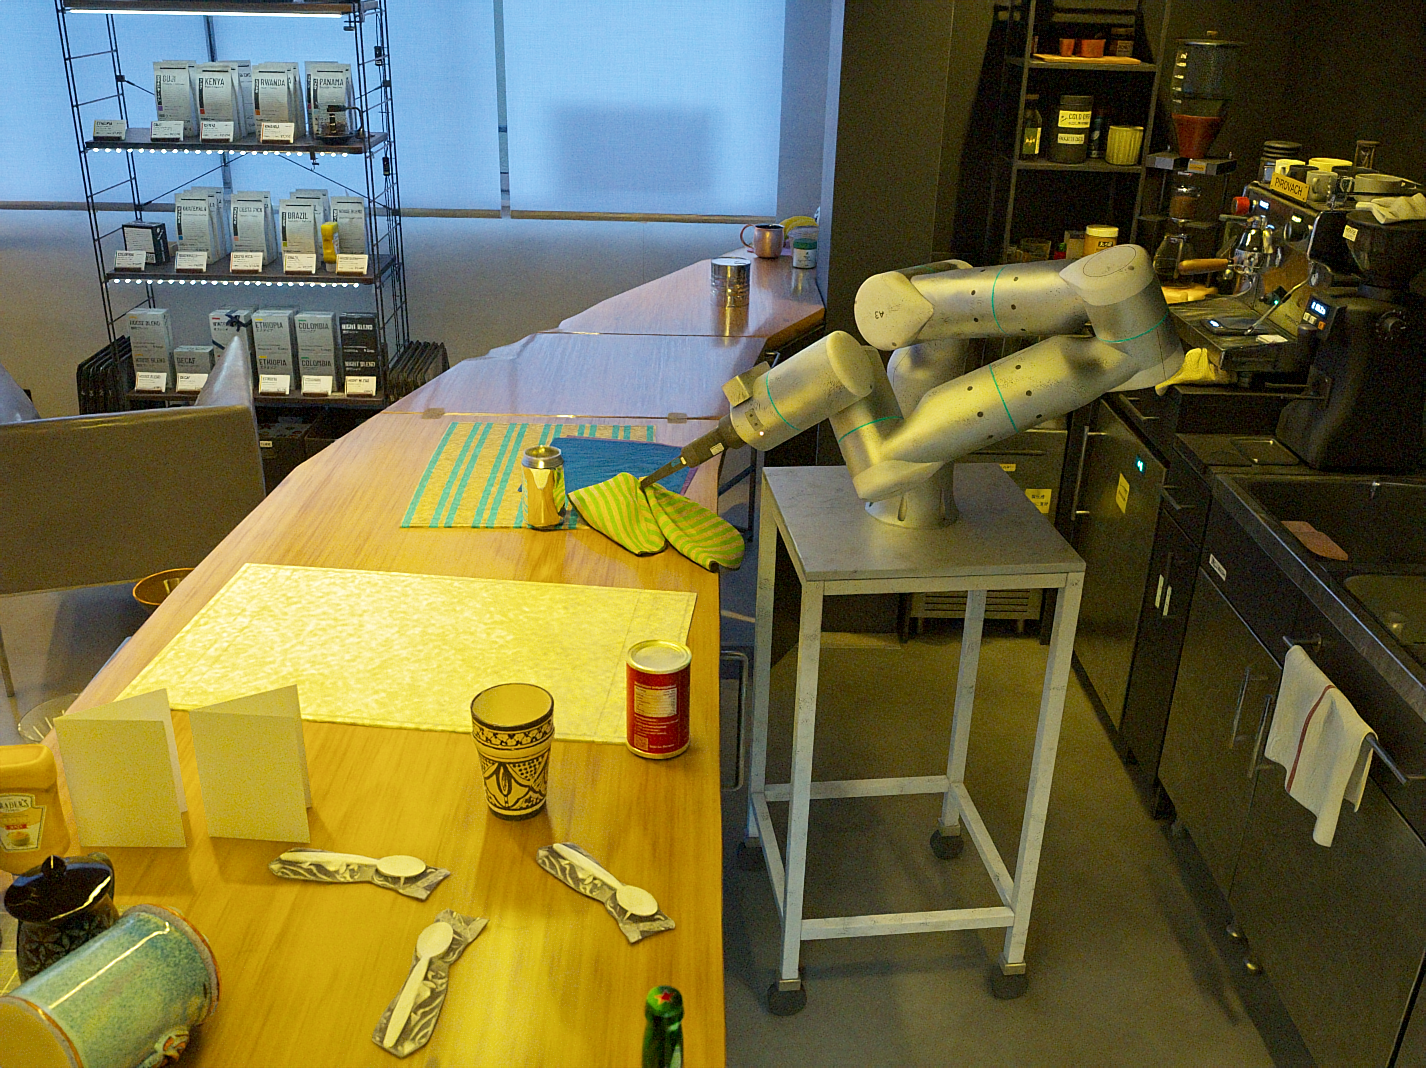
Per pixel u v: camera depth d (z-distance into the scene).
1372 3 3.170
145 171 4.235
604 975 1.150
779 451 3.279
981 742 3.249
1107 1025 2.389
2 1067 0.950
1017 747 3.232
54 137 4.186
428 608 1.769
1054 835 2.909
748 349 2.979
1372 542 2.645
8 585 3.189
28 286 4.455
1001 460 3.482
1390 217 2.456
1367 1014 1.987
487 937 1.190
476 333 4.546
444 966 1.154
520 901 1.237
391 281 4.466
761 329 3.140
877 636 3.742
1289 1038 2.368
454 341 4.556
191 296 4.478
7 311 4.490
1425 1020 1.833
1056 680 2.154
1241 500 2.488
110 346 4.072
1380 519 2.625
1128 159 3.391
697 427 2.482
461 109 4.170
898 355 2.123
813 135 4.285
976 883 2.751
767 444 1.856
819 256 3.568
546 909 1.228
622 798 1.392
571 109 4.175
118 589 3.884
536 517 2.010
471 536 1.998
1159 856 2.849
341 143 3.864
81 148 4.202
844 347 1.767
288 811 1.293
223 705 1.270
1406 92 3.013
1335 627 2.120
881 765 3.145
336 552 1.933
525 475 1.991
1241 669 2.475
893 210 3.265
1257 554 2.419
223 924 1.195
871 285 2.009
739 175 4.267
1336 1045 2.079
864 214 3.269
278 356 4.175
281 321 4.130
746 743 3.218
